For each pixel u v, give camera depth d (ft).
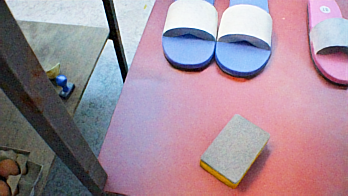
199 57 1.824
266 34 1.829
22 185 2.051
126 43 4.379
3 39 0.602
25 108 0.801
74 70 2.814
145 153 1.535
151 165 1.496
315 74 1.814
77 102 2.604
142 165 1.497
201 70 1.845
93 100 3.803
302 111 1.660
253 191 1.406
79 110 3.719
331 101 1.694
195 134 1.593
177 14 1.900
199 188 1.423
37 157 2.298
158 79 1.811
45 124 0.865
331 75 1.732
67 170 3.259
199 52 1.848
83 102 3.788
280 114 1.652
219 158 1.406
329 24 1.815
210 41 1.902
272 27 2.064
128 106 1.703
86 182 1.332
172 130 1.609
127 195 1.412
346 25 1.794
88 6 4.920
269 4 2.214
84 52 2.947
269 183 1.426
